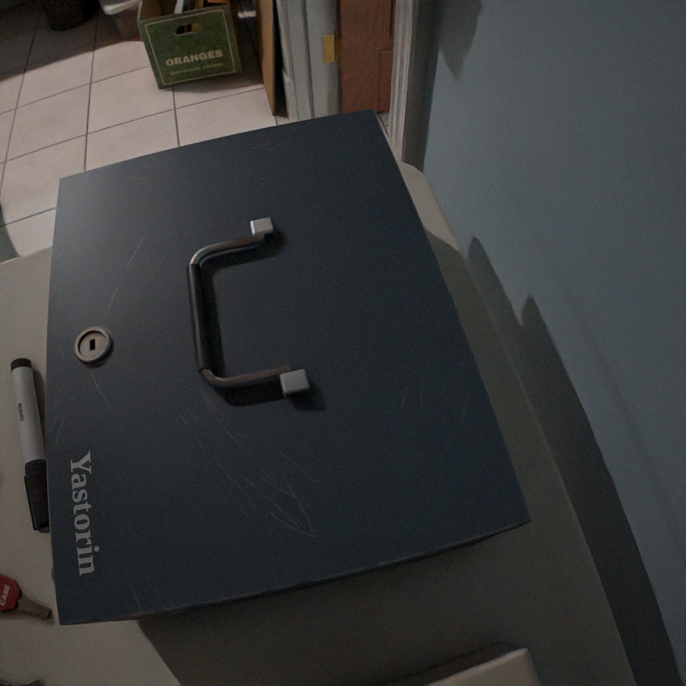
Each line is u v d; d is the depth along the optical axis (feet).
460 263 1.366
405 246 1.029
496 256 1.471
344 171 1.122
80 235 1.060
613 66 0.764
